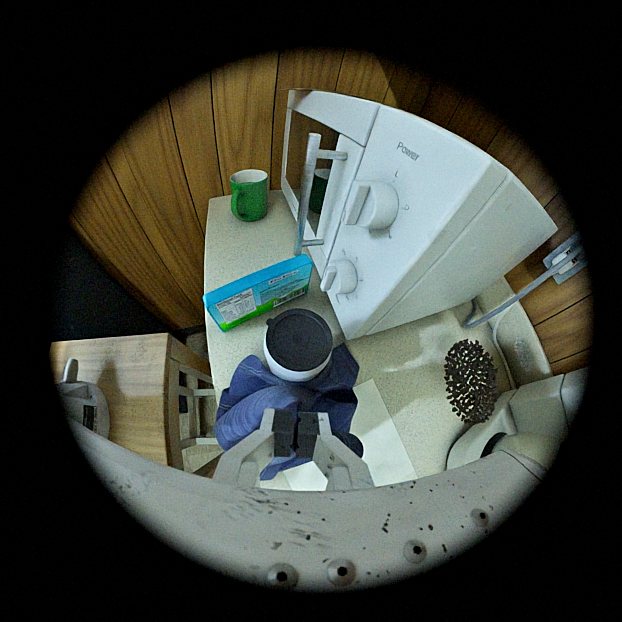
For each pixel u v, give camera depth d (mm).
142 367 218
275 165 442
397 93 292
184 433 834
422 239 111
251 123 310
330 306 312
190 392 810
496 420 223
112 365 202
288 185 369
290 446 73
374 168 128
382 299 173
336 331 294
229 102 243
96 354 199
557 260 177
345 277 199
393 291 162
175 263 604
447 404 270
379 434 233
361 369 274
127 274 520
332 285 219
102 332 401
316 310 304
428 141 76
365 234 169
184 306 846
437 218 94
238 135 327
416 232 114
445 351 318
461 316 369
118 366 205
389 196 114
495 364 331
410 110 342
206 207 476
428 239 107
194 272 689
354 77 248
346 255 215
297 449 73
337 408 212
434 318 348
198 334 1115
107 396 180
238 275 307
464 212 85
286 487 183
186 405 902
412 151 89
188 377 984
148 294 661
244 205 331
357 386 260
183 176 358
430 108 313
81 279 317
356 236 185
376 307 187
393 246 139
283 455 73
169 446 189
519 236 136
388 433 236
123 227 375
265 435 65
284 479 188
